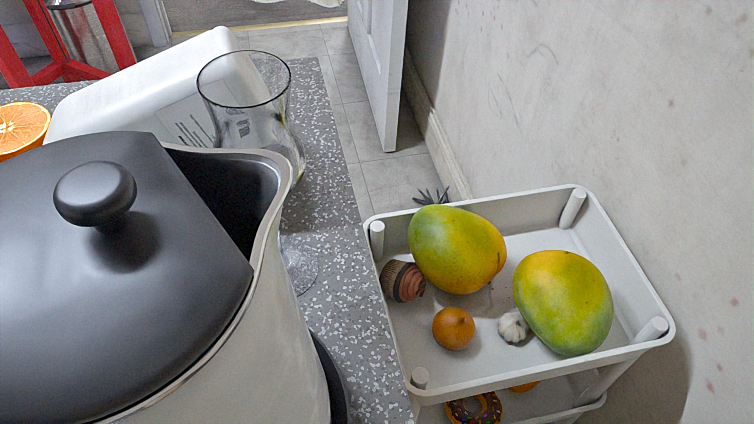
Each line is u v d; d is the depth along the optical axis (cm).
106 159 19.9
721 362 69.5
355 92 199.8
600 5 82.5
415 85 186.2
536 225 91.8
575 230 90.8
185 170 23.0
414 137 185.5
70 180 16.5
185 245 17.6
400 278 77.2
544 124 105.1
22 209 18.1
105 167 16.9
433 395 64.7
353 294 41.9
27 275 16.4
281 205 20.4
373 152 180.1
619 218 86.0
